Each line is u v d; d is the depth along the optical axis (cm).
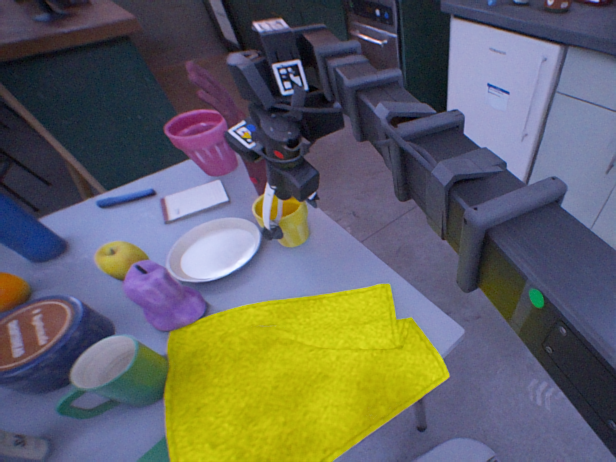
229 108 55.9
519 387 123.5
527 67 127.5
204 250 68.6
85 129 116.9
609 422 12.0
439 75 203.6
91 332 51.9
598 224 146.2
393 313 57.5
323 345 53.0
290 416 47.4
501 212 14.6
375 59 193.0
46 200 199.0
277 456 44.2
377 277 63.9
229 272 62.7
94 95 113.8
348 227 180.4
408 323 55.7
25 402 49.6
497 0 135.1
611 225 141.8
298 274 64.6
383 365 52.1
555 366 14.0
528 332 14.9
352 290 61.5
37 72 102.3
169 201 78.4
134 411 48.5
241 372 51.7
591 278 12.9
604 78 112.0
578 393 13.2
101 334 53.6
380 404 48.3
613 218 139.3
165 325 55.3
